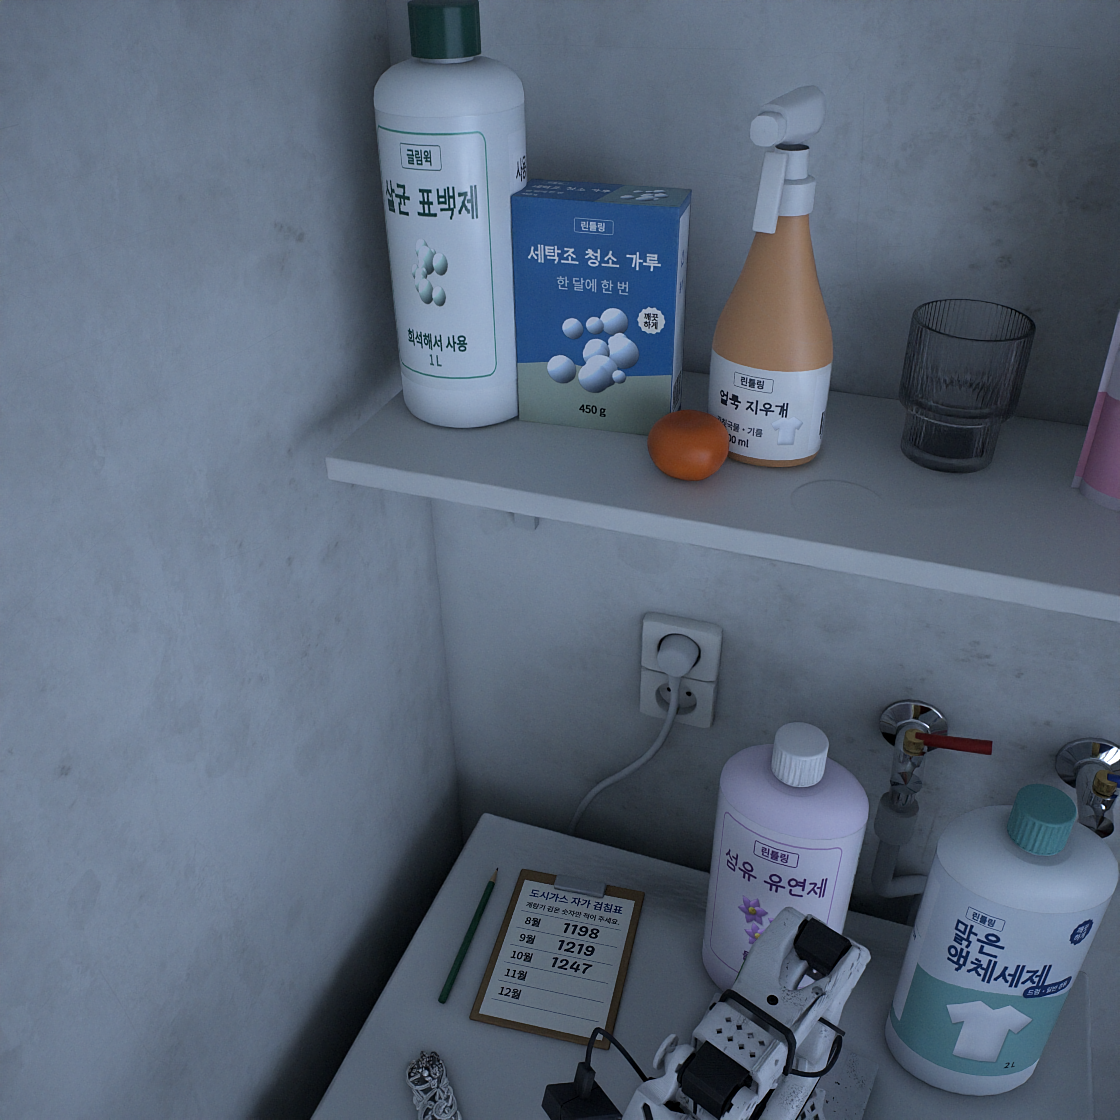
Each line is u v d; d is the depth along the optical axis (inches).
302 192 28.01
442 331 27.99
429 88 24.77
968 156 26.96
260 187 26.27
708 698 39.06
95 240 21.47
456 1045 35.38
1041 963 29.42
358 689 36.56
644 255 26.50
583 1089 24.78
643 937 38.85
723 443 26.47
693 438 26.17
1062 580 23.27
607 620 39.46
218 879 30.29
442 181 25.78
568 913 39.58
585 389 29.00
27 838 22.73
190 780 28.12
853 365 30.99
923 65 26.21
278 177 26.89
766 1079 25.05
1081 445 28.50
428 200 26.10
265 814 32.14
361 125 30.10
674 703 39.04
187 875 28.77
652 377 28.25
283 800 33.03
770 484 26.95
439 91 24.76
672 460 26.33
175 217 23.58
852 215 28.75
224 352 26.16
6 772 21.82
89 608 23.30
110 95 21.09
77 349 21.57
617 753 43.04
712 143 29.01
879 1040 35.27
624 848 46.03
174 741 27.14
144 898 27.10
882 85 26.78
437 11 24.59
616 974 37.38
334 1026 39.74
